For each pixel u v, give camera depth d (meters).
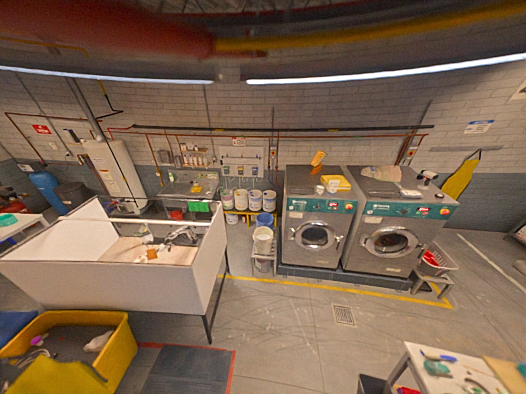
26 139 4.298
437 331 2.835
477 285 3.374
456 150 3.532
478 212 4.113
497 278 3.486
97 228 2.938
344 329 2.796
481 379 1.775
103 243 3.048
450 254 3.832
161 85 3.486
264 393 2.325
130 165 4.025
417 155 3.636
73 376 1.626
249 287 3.277
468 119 3.299
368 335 2.752
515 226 3.981
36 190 5.032
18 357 1.309
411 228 2.629
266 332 2.762
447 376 1.766
